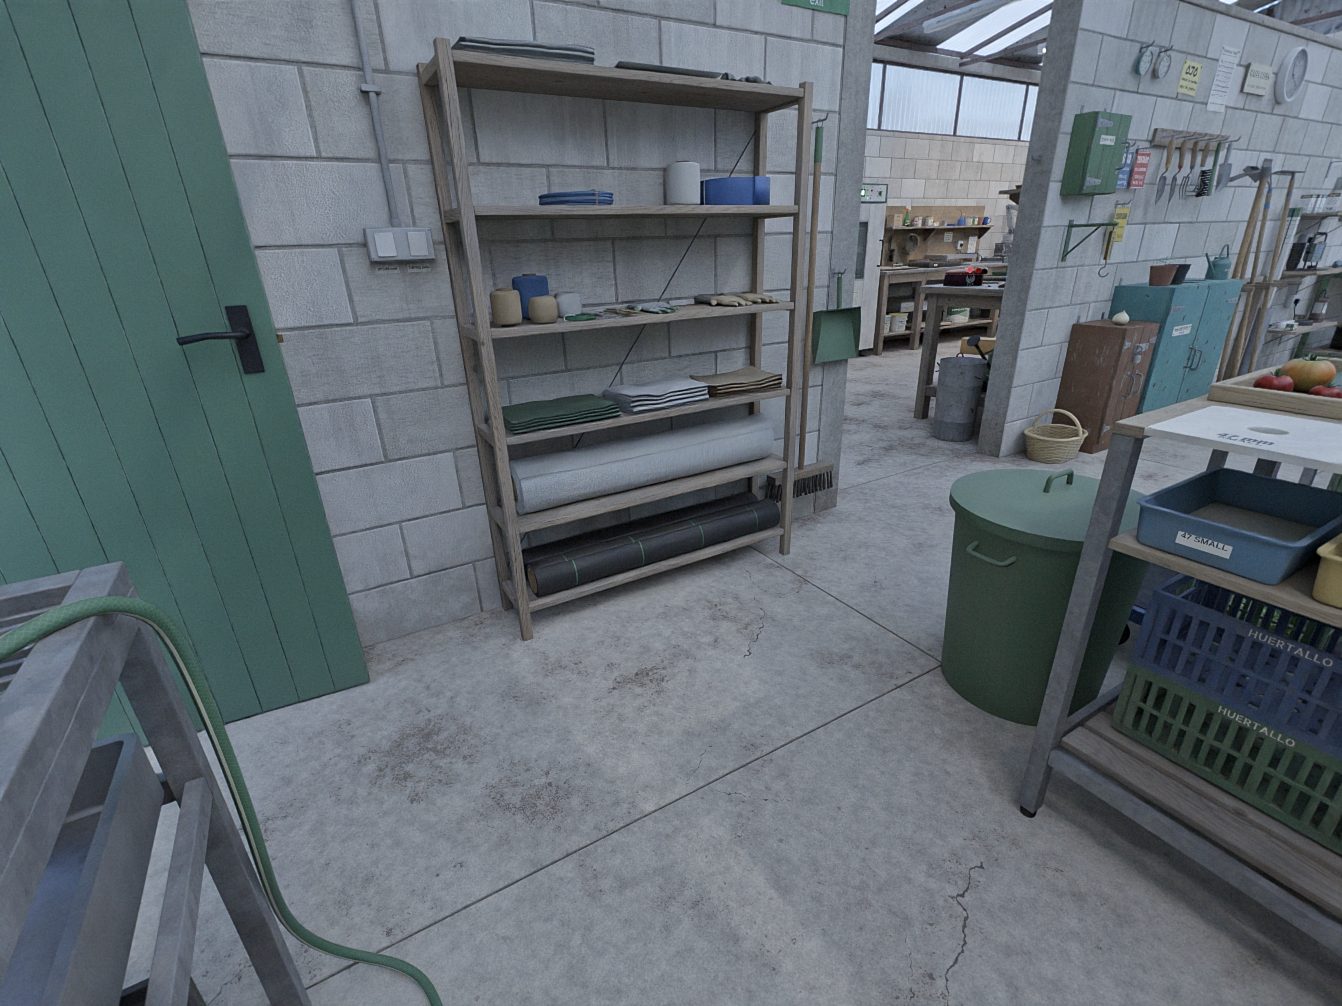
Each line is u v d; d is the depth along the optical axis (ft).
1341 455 2.738
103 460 4.536
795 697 5.657
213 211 4.339
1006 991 3.403
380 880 4.131
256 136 4.842
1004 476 5.327
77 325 4.226
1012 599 4.863
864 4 7.121
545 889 4.035
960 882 3.985
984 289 12.048
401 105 5.244
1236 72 11.392
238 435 4.855
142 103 4.005
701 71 5.651
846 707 5.514
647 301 6.974
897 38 21.195
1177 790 3.729
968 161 24.550
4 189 3.865
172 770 2.388
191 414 4.676
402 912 3.925
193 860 2.117
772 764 4.939
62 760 1.473
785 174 7.340
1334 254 16.485
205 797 2.398
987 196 25.728
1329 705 3.193
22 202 3.918
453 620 7.019
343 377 5.682
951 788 4.667
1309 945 3.568
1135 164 10.517
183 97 4.080
